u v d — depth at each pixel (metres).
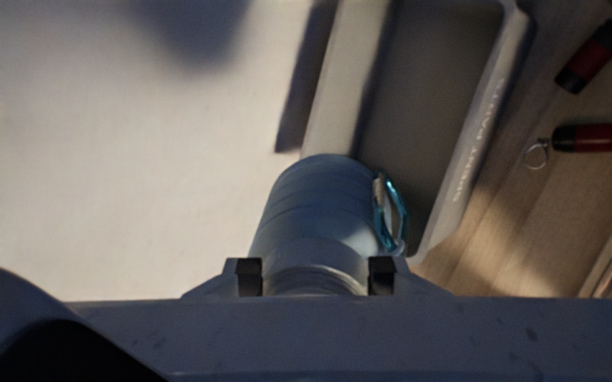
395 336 0.149
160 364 0.140
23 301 0.055
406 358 0.140
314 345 0.145
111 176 0.413
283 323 0.155
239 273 0.203
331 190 0.262
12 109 0.336
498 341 0.147
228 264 0.210
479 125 0.437
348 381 0.112
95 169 0.399
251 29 0.460
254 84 0.493
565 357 0.142
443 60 0.512
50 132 0.360
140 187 0.440
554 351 0.144
